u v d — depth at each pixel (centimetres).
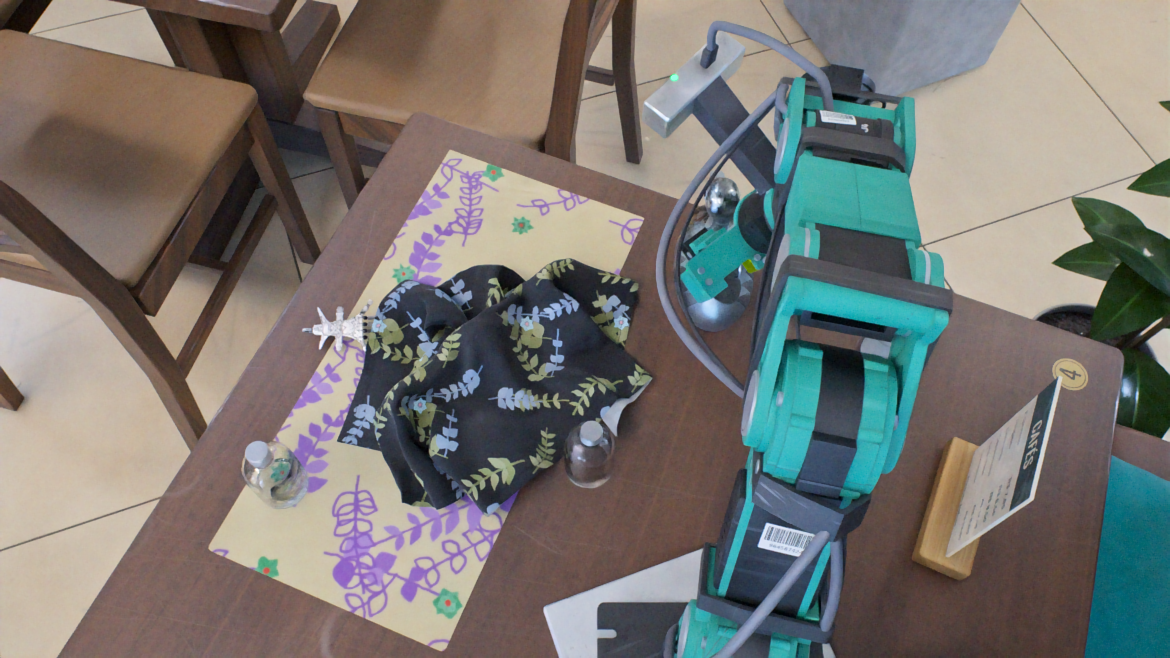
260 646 73.4
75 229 125.8
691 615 59.2
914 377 46.1
